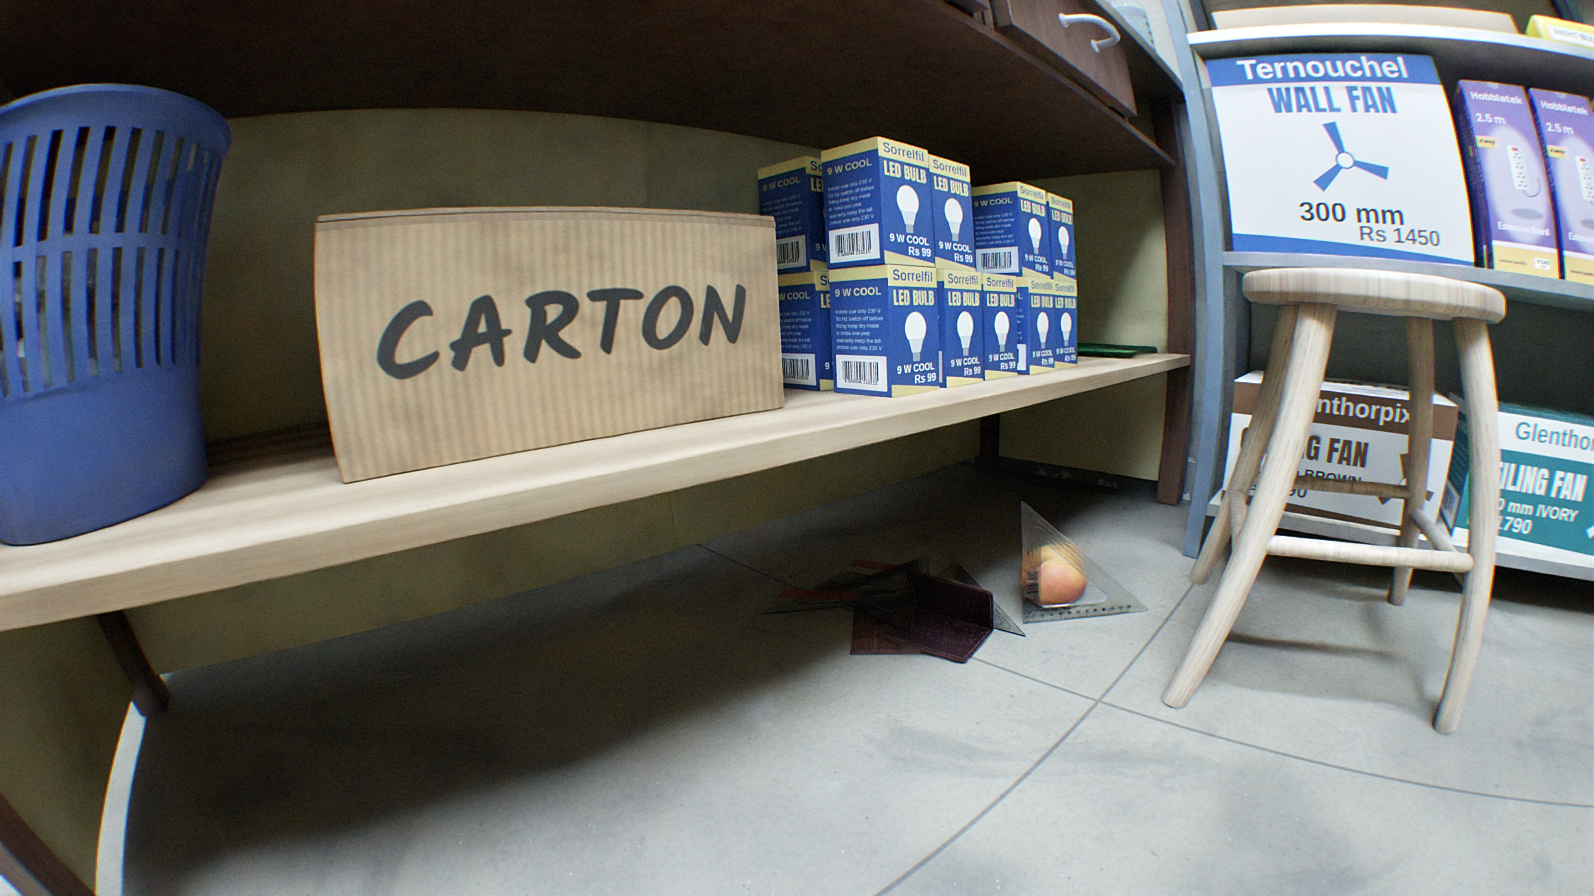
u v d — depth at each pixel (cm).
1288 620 56.4
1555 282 31.1
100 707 23.4
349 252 24.3
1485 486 29.1
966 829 35.1
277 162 41.9
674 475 30.7
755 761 44.8
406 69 40.1
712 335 40.3
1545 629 33.3
